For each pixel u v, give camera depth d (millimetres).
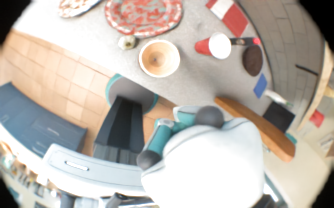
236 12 204
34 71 562
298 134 483
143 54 202
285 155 108
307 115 137
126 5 162
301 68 162
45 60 593
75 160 139
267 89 511
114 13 164
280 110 512
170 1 172
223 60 334
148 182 51
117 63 267
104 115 1291
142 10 185
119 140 502
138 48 258
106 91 916
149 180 51
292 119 388
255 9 147
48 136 696
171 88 357
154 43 189
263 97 543
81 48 203
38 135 571
